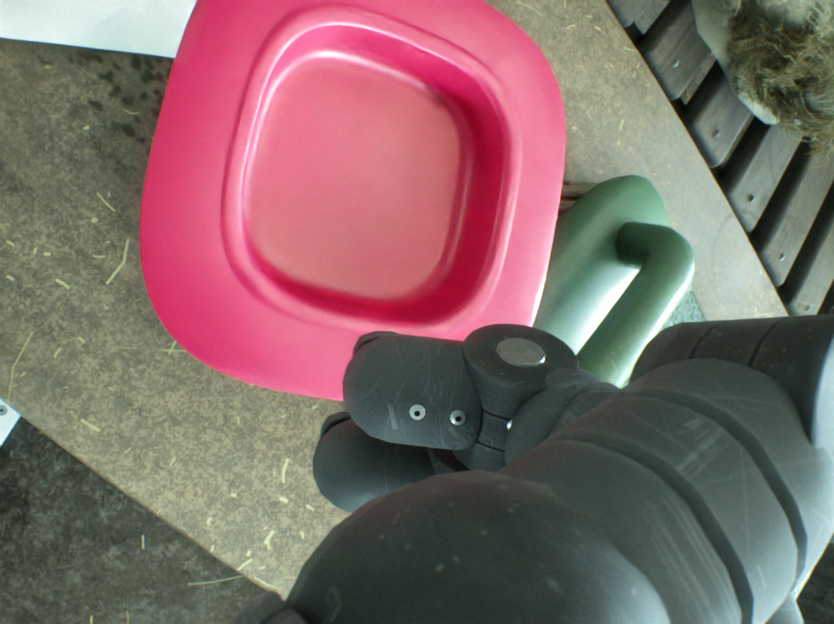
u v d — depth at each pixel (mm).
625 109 372
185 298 172
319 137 205
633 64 374
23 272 231
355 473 125
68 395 242
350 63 208
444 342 116
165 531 1070
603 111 363
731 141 424
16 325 231
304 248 206
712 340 69
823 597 1602
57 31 227
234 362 180
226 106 173
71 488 993
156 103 250
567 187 333
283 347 186
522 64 220
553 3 342
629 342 256
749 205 438
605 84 363
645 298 263
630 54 372
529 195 224
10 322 230
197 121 170
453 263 228
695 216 408
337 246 211
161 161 167
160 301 170
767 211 472
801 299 480
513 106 219
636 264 300
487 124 222
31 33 222
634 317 260
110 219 245
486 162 226
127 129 245
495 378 106
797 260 496
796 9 349
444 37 204
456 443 112
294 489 290
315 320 190
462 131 229
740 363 64
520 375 107
